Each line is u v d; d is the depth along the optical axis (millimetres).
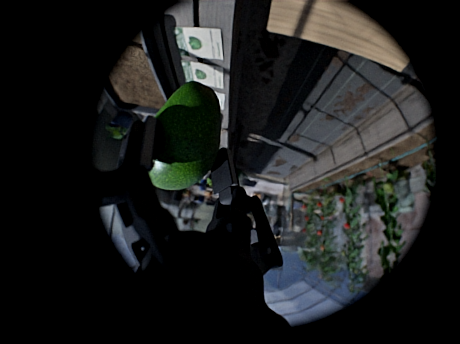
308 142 2102
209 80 426
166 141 91
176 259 57
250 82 1283
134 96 450
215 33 304
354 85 1183
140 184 62
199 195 2280
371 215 3594
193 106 97
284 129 1872
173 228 60
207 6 253
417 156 1421
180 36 309
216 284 66
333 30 325
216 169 132
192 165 100
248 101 1495
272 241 118
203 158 104
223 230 89
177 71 404
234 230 91
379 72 1032
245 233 93
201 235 76
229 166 125
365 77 1097
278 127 1844
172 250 55
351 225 1768
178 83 468
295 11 299
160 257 50
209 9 259
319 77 1162
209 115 104
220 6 254
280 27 336
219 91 467
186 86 99
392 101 1244
